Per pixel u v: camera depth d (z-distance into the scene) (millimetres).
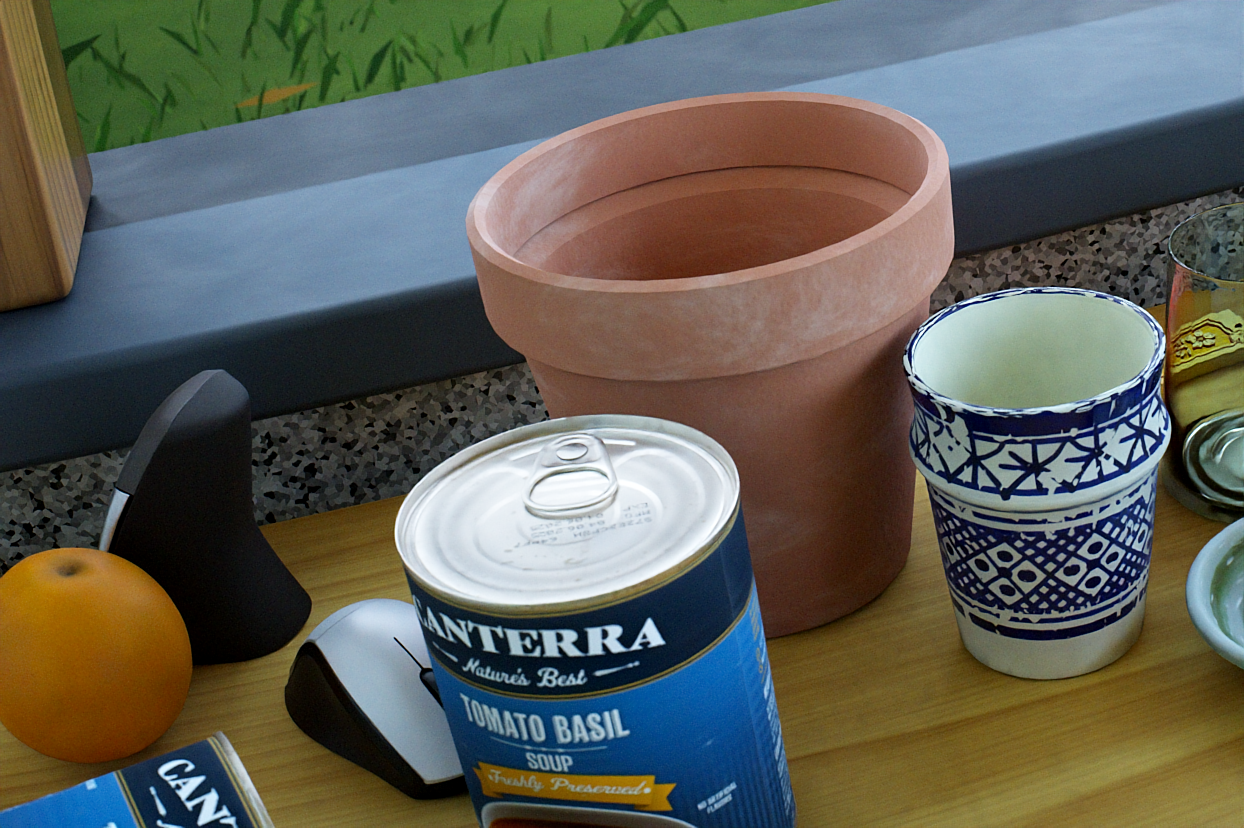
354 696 511
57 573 518
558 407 552
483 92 859
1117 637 534
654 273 636
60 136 716
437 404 692
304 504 684
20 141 649
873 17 904
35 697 491
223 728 539
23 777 514
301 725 537
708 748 438
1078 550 513
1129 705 518
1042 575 516
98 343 636
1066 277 766
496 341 671
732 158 644
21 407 618
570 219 621
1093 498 503
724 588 438
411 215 725
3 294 660
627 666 420
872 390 545
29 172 653
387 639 523
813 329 514
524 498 458
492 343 671
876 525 570
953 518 523
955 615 552
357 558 632
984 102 779
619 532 443
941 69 823
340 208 739
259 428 671
